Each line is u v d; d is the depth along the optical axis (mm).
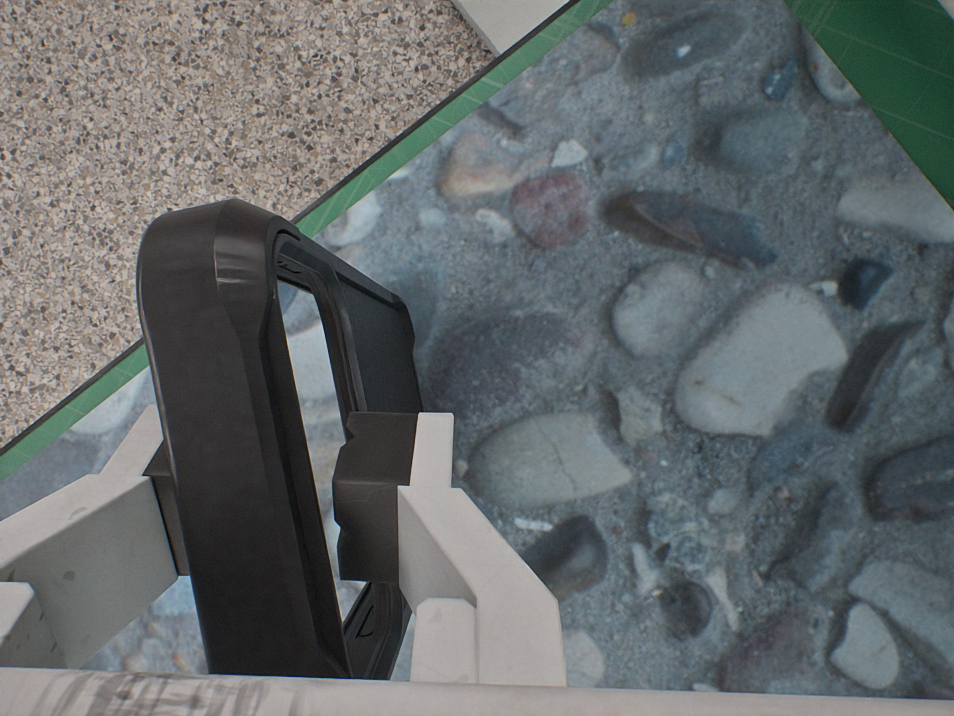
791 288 230
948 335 227
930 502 227
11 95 1054
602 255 233
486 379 235
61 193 1048
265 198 1033
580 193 234
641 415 232
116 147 1045
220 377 79
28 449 243
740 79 231
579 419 233
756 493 230
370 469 83
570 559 233
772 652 229
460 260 235
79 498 76
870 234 229
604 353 233
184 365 79
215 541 79
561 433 233
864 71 230
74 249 1047
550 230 234
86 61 1048
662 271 232
